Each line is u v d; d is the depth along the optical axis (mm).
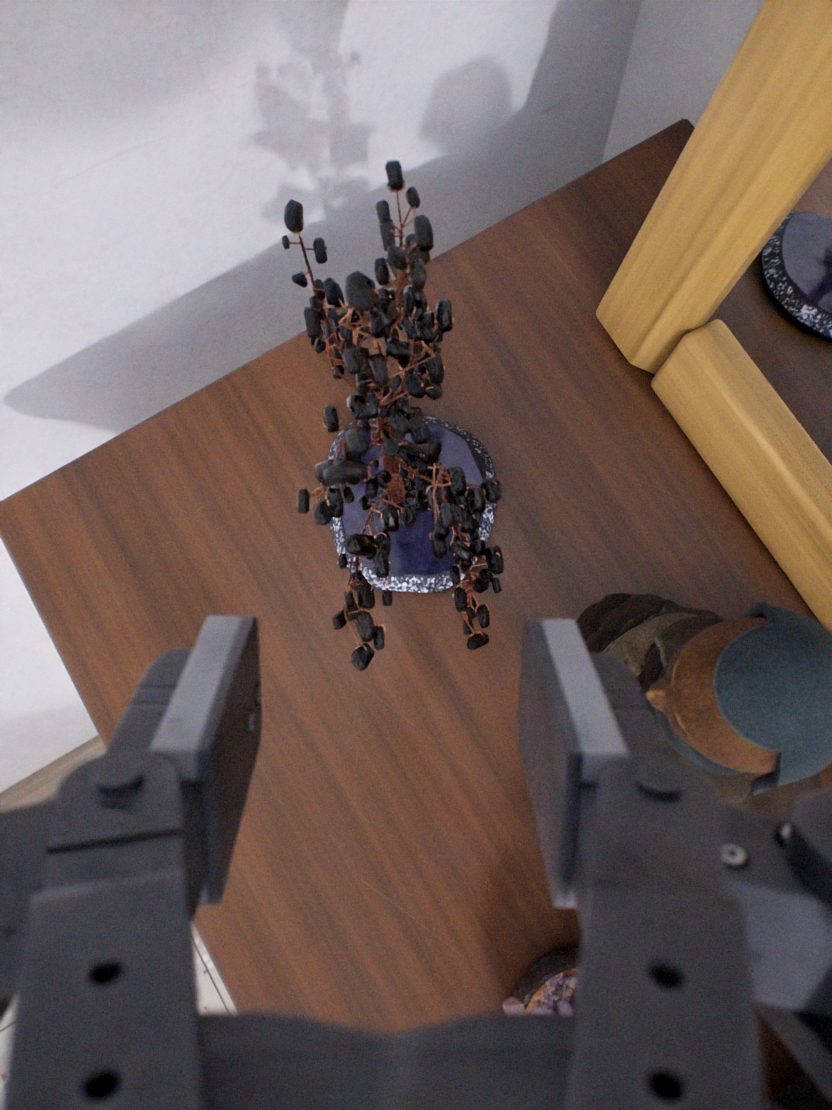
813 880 88
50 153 309
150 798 92
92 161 321
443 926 316
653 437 353
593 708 111
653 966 67
